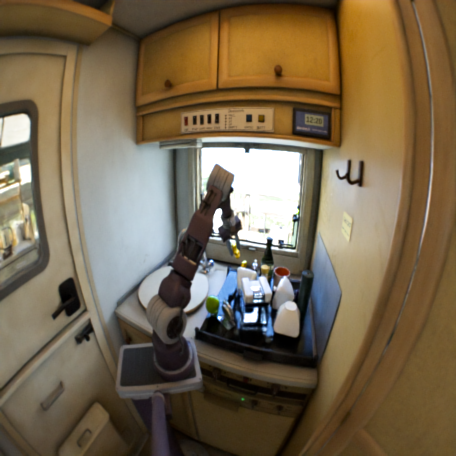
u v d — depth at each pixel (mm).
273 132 634
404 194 191
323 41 468
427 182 154
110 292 723
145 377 411
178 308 415
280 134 628
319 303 682
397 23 119
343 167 524
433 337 137
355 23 282
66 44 314
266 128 633
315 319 704
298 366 561
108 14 349
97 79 508
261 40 537
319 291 712
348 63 396
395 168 219
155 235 1051
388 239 241
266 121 627
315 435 362
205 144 1058
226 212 803
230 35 561
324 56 484
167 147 857
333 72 485
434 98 112
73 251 522
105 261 692
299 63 522
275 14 490
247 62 575
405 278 199
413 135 162
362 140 362
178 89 667
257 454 744
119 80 620
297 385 515
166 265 1138
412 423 127
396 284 215
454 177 106
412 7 78
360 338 292
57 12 172
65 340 463
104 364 658
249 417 640
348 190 474
